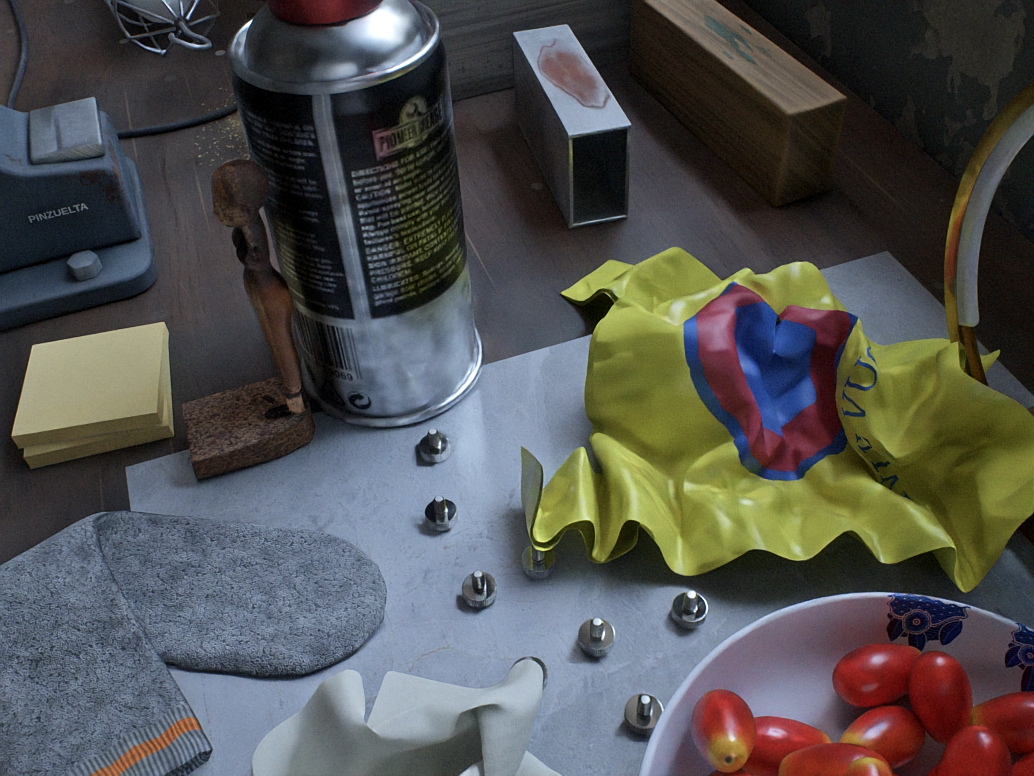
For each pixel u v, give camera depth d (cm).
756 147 66.8
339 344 51.3
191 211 69.7
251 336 60.5
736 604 46.4
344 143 43.0
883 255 63.3
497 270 63.9
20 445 53.5
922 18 67.9
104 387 55.3
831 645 41.8
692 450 51.0
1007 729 37.8
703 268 58.9
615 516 47.4
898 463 48.1
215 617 46.1
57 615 45.4
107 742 42.1
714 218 66.8
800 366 51.4
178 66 84.4
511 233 66.5
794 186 66.7
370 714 43.1
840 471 49.6
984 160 43.0
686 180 69.9
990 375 55.8
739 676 40.7
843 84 78.6
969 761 34.9
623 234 66.0
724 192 68.8
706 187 69.3
